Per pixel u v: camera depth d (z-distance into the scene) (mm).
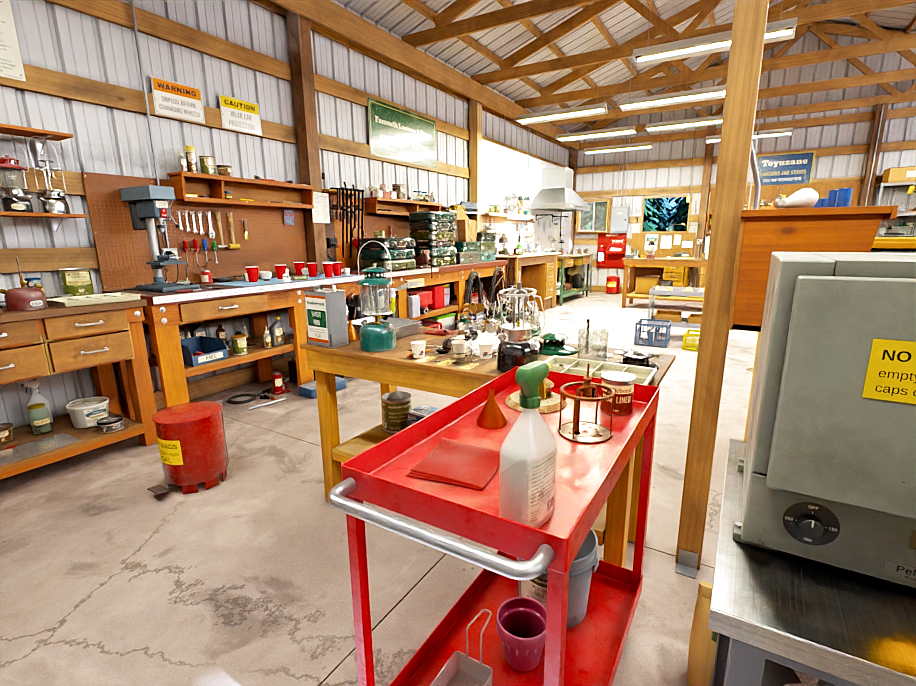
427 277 5292
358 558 922
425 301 5350
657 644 1489
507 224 8020
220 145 3788
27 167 2775
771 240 1281
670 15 6734
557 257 8552
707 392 1676
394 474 959
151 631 1550
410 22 5260
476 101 6719
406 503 815
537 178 8893
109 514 2209
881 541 623
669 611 1620
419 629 1551
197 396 3808
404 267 4946
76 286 2878
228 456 2790
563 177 8853
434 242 5383
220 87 3734
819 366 602
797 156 8598
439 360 1809
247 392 3946
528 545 700
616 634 1316
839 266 589
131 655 1461
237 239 3934
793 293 619
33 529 2098
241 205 3931
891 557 621
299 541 2005
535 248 7654
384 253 4671
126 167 3240
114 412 3194
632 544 1973
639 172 10038
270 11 4048
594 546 1365
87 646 1494
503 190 7758
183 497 2351
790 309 624
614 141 10135
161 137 3410
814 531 647
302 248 4514
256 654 1462
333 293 2012
